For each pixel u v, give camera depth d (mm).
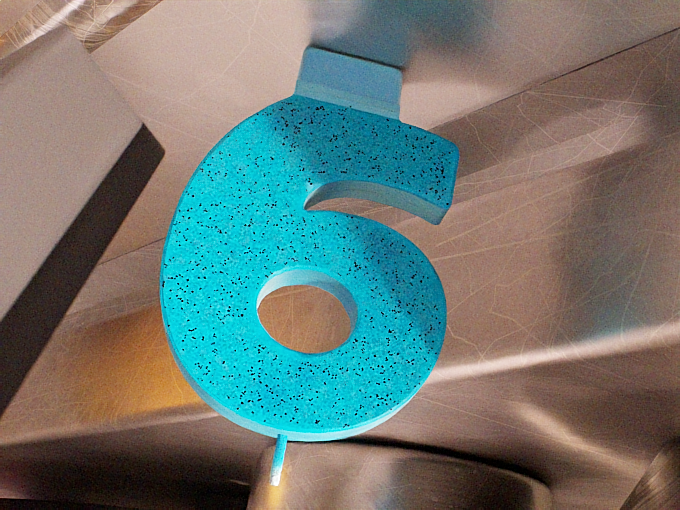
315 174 202
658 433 258
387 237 203
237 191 196
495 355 218
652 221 198
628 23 191
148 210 306
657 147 203
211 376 186
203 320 188
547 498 338
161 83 232
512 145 247
